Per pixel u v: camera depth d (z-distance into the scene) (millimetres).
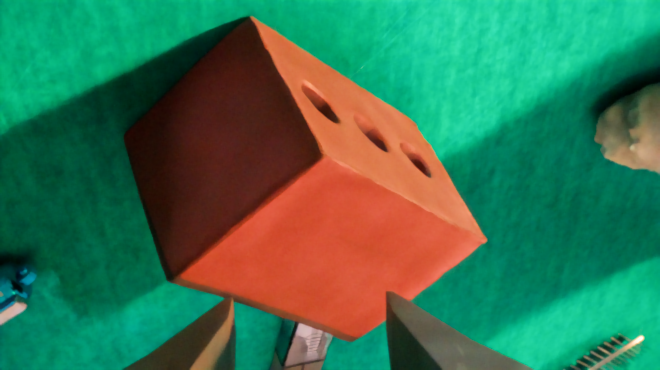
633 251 433
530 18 299
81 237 301
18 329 323
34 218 288
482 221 373
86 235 301
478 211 367
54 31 243
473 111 323
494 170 351
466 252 284
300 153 233
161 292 336
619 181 386
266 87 247
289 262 257
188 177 252
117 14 245
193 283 248
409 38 287
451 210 278
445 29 290
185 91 264
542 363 486
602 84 336
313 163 231
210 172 248
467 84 312
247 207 236
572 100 337
